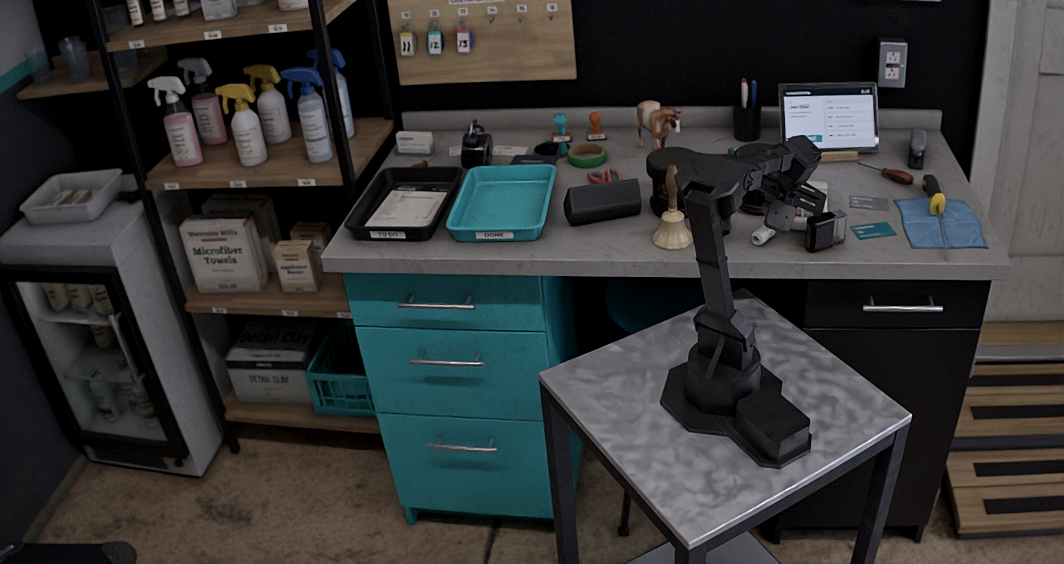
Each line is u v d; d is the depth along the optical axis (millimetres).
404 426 2103
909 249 1612
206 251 2312
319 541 2303
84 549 1854
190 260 2334
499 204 1916
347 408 2487
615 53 2127
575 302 2324
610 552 2189
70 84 2226
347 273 1888
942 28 1927
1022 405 2182
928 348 1729
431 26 2118
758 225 1743
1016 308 2440
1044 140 2165
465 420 2055
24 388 2337
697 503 1288
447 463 2145
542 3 2075
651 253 1693
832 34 1995
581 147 2090
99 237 2132
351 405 2530
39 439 2392
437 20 2144
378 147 2197
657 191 1781
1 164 2236
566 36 2109
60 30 2351
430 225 1790
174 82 2083
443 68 2210
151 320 2277
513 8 2094
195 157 2185
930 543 2054
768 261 1629
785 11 1990
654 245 1717
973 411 2197
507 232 1763
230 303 2326
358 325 1961
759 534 2176
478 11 2114
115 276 2114
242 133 2096
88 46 2365
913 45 1965
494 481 2150
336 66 2144
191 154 2177
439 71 2216
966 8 1887
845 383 1475
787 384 1493
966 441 2202
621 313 1938
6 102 2242
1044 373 2277
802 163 1374
